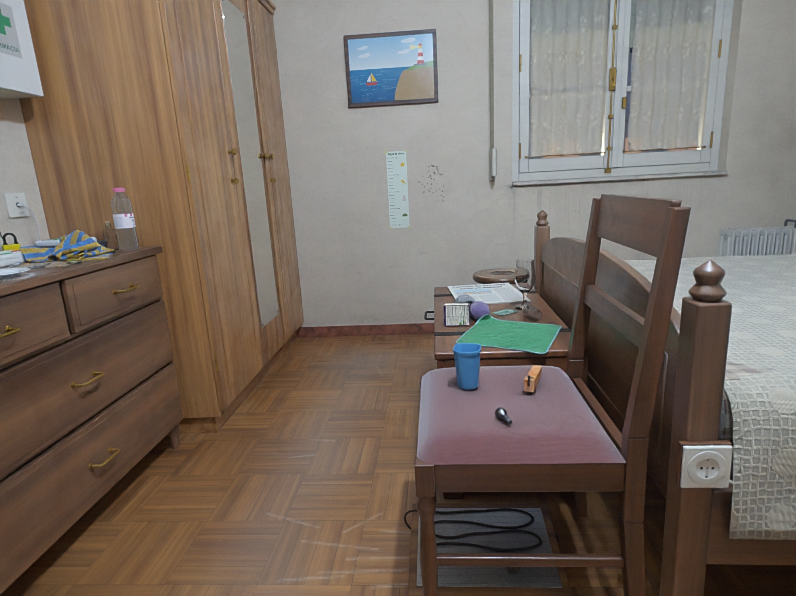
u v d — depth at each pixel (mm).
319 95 2910
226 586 1257
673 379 978
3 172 1687
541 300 1960
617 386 1289
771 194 2883
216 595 1231
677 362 925
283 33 2845
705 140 2907
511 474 968
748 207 2907
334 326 3227
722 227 2942
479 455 968
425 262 3100
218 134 2027
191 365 1959
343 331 3231
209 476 1740
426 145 2938
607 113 2905
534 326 1626
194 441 1987
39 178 1822
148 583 1281
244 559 1344
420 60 2816
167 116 1743
